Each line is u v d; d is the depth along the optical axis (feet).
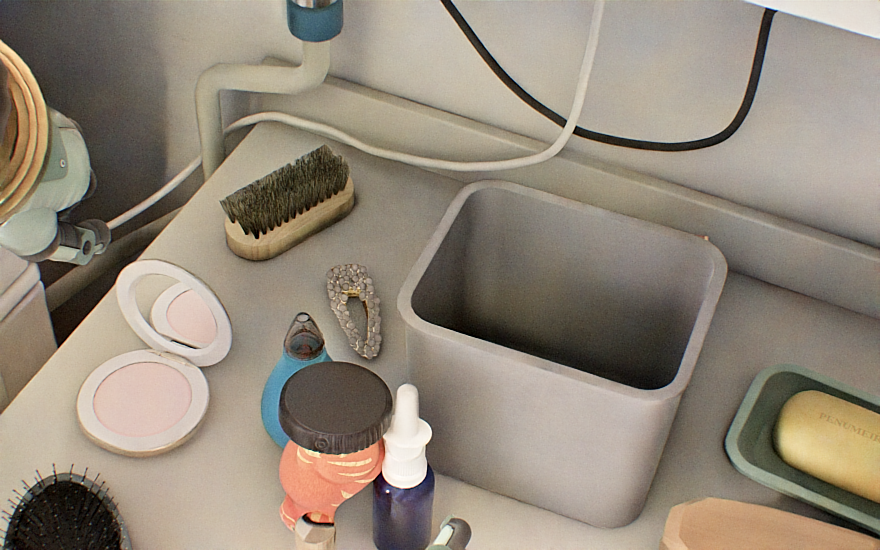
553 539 2.519
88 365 2.775
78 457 2.612
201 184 3.702
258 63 3.307
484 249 2.666
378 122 3.195
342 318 2.846
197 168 3.665
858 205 2.828
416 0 2.974
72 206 1.692
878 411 2.704
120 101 3.620
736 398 2.773
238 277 2.966
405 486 2.336
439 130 3.129
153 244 3.028
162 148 3.673
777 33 2.646
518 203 2.569
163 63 3.452
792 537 2.343
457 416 2.450
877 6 1.334
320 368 2.280
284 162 3.238
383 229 3.088
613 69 2.870
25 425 2.661
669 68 2.808
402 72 3.128
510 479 2.524
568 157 3.033
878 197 2.794
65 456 2.613
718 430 2.713
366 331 2.868
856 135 2.720
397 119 3.163
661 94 2.859
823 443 2.559
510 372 2.305
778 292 2.990
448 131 3.119
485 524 2.538
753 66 2.611
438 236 2.459
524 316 2.758
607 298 2.640
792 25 2.621
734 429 2.641
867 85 2.635
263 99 3.310
